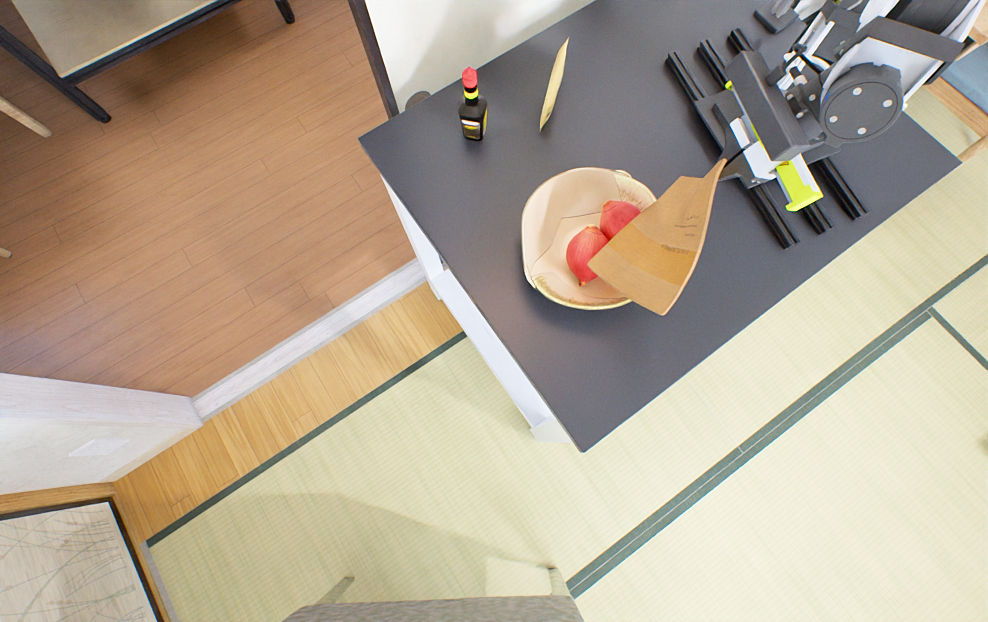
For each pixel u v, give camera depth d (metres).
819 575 1.462
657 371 0.732
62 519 1.332
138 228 1.784
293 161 1.859
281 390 1.619
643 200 0.751
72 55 1.711
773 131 0.480
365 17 0.724
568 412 0.716
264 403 1.607
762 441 1.568
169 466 1.554
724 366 1.636
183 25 1.796
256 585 1.459
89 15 1.759
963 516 1.507
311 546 1.488
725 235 0.793
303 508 1.518
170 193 1.823
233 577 1.465
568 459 1.556
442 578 1.462
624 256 0.689
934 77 0.438
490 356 1.409
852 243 0.788
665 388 0.725
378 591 1.453
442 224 0.800
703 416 1.591
